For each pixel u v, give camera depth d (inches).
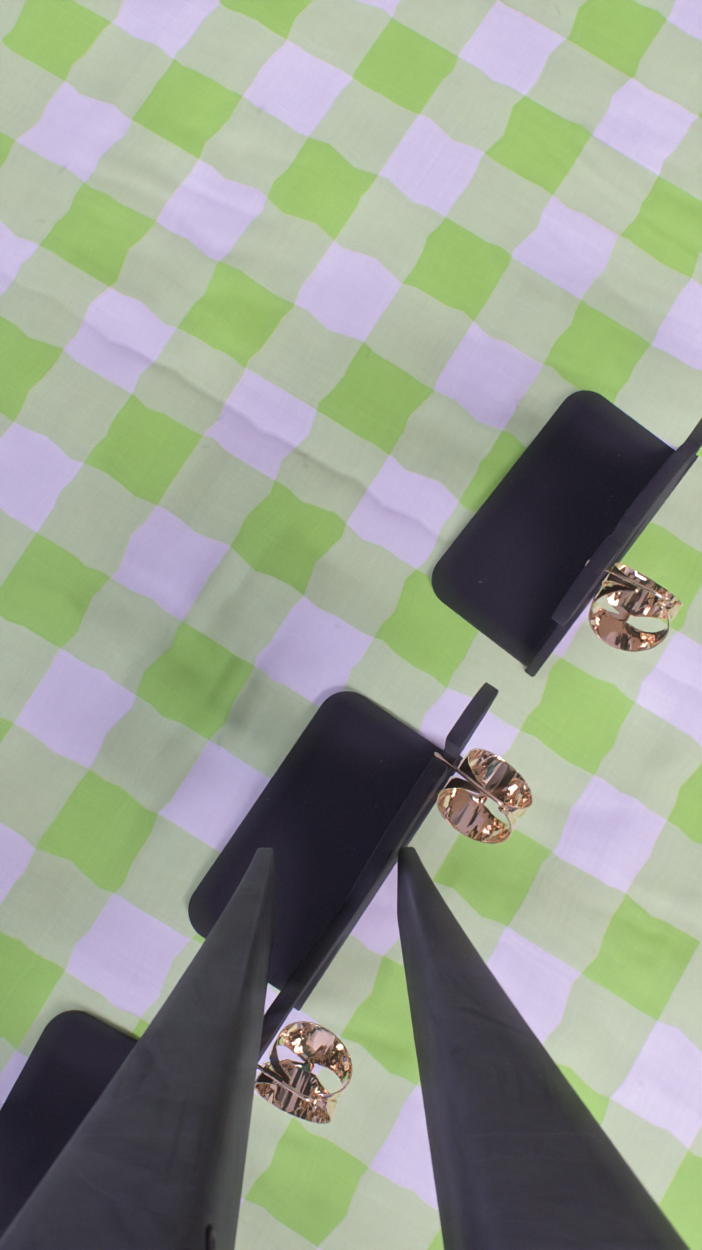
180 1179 3.56
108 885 10.65
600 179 11.98
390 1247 10.25
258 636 11.07
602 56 12.21
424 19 12.19
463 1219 3.62
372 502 11.33
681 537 11.40
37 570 11.08
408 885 6.58
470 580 11.09
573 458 11.33
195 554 11.17
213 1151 3.79
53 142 11.79
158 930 10.60
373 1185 10.33
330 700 10.85
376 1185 10.33
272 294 11.63
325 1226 10.25
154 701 10.93
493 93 12.09
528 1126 3.88
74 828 10.71
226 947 5.57
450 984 5.11
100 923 10.59
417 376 11.55
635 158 12.04
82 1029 10.29
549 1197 3.45
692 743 11.08
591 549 11.19
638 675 11.16
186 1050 4.45
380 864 6.69
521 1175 3.58
